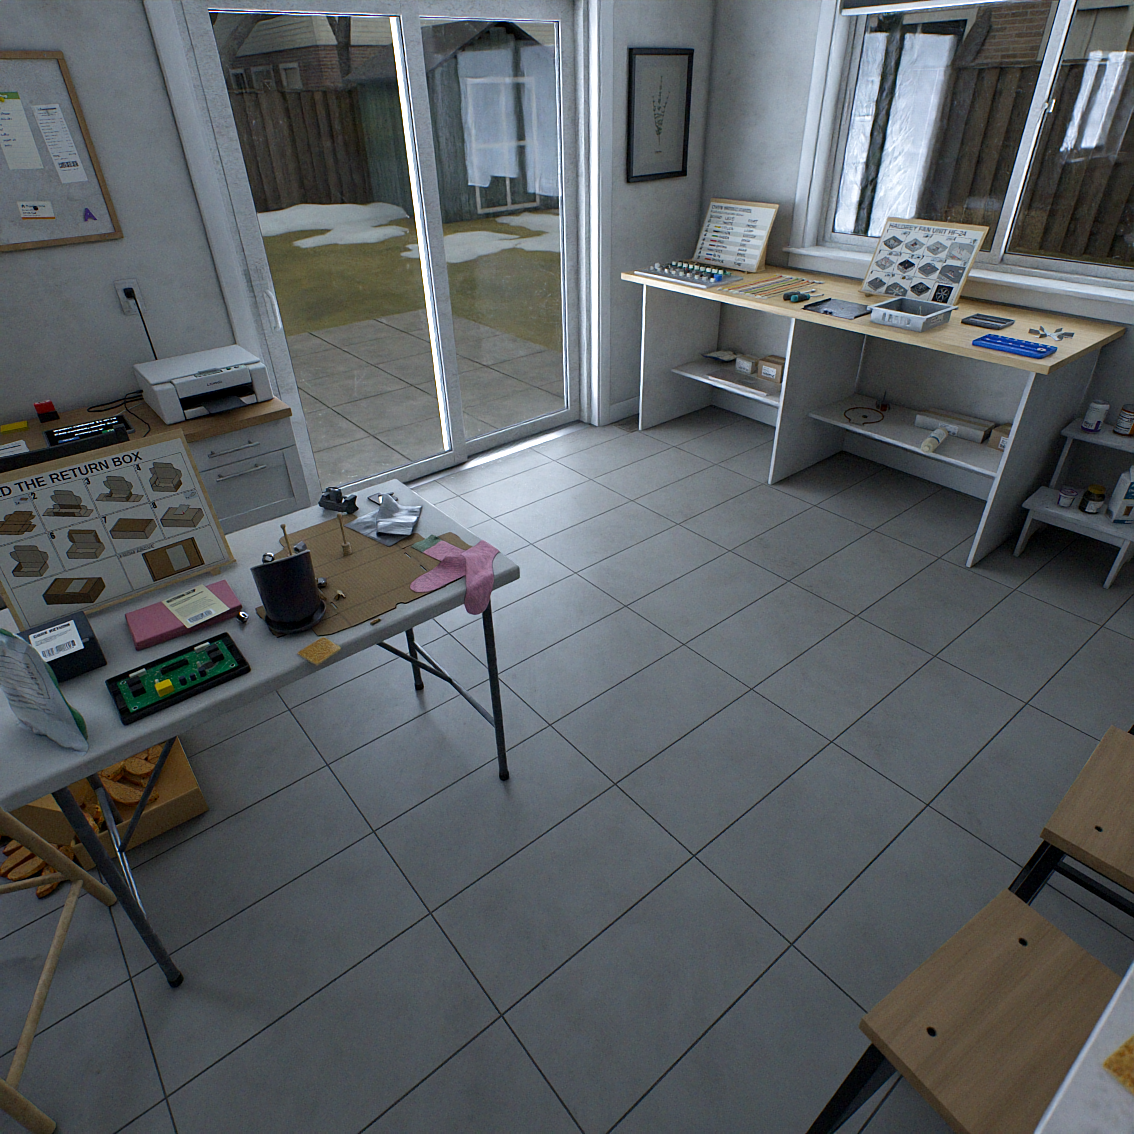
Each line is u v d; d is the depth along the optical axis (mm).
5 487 1479
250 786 2113
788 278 3615
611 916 1754
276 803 2060
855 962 1648
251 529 1883
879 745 2184
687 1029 1540
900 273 3174
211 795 2089
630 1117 1410
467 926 1742
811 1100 1427
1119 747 1311
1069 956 1002
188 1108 1441
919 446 3203
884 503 3431
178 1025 1571
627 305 4052
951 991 968
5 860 1907
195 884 1853
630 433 4201
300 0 2582
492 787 2088
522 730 2271
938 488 3544
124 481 1598
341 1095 1454
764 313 4022
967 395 3333
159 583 1651
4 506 1481
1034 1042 914
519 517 3406
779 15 3371
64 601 1550
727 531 3252
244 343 2852
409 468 3684
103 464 1573
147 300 2601
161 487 1640
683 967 1648
